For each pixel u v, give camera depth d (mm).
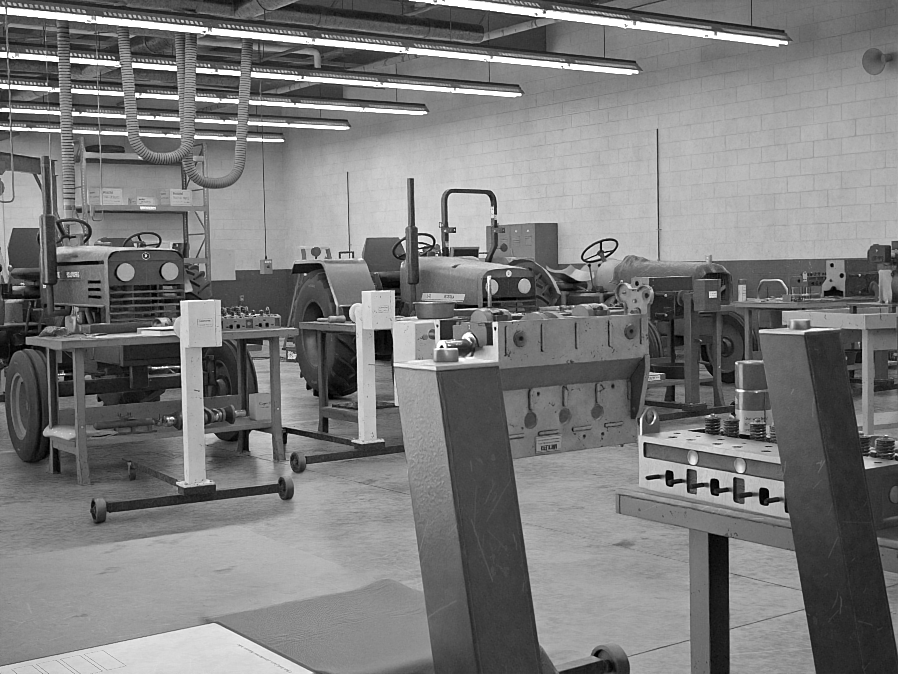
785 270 15930
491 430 969
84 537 5853
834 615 1275
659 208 17668
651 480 2122
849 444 1299
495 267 10094
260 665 1216
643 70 17796
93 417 7836
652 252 17820
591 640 4096
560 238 19413
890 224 14665
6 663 1257
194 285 14062
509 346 2831
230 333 7768
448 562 949
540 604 4538
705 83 16868
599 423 3060
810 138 15524
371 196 23763
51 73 18801
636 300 9588
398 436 9073
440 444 950
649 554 5274
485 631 934
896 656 1284
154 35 15017
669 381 10252
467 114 21198
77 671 1213
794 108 15700
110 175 24364
